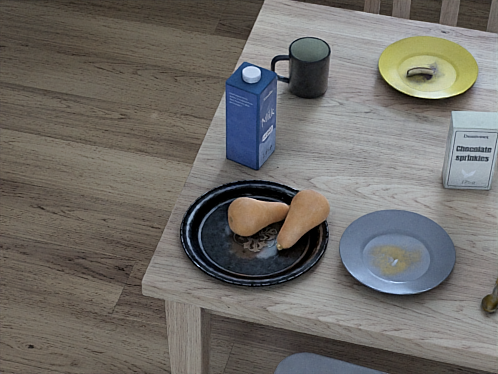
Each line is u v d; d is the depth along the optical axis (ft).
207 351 7.814
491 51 8.658
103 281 10.429
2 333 10.031
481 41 8.736
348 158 7.885
